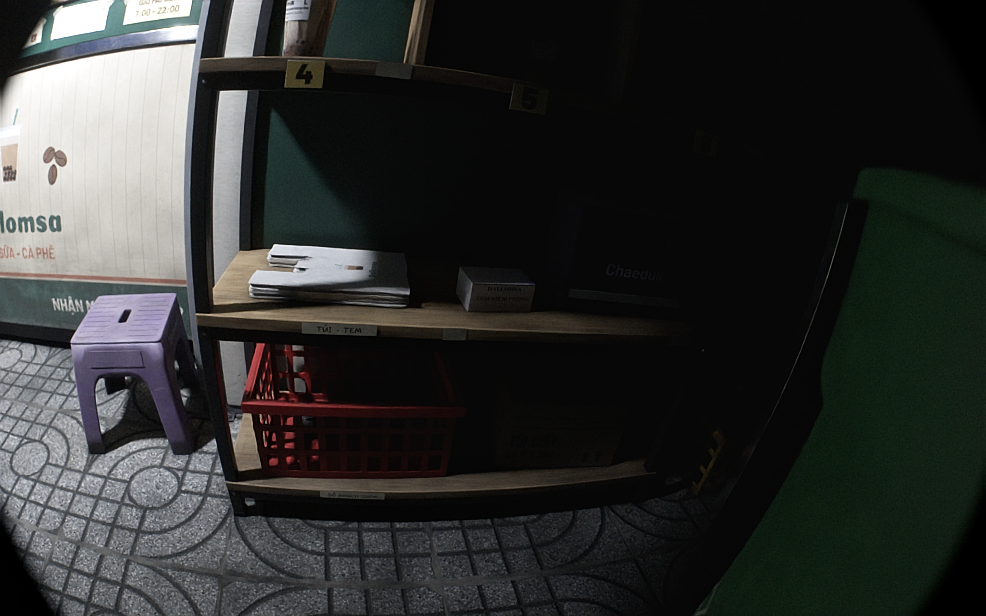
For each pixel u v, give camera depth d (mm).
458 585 762
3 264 847
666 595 772
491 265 1005
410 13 765
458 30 800
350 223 914
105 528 621
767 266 1249
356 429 789
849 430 156
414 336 706
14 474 595
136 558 599
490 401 1027
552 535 909
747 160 716
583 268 809
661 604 751
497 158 927
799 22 923
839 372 189
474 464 939
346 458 813
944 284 105
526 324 767
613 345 806
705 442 1057
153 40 779
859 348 170
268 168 827
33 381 879
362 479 841
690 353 861
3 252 835
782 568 192
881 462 123
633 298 843
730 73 974
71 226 901
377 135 854
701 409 1083
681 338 830
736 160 711
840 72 1018
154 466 820
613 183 832
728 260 790
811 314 740
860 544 131
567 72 818
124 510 683
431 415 799
